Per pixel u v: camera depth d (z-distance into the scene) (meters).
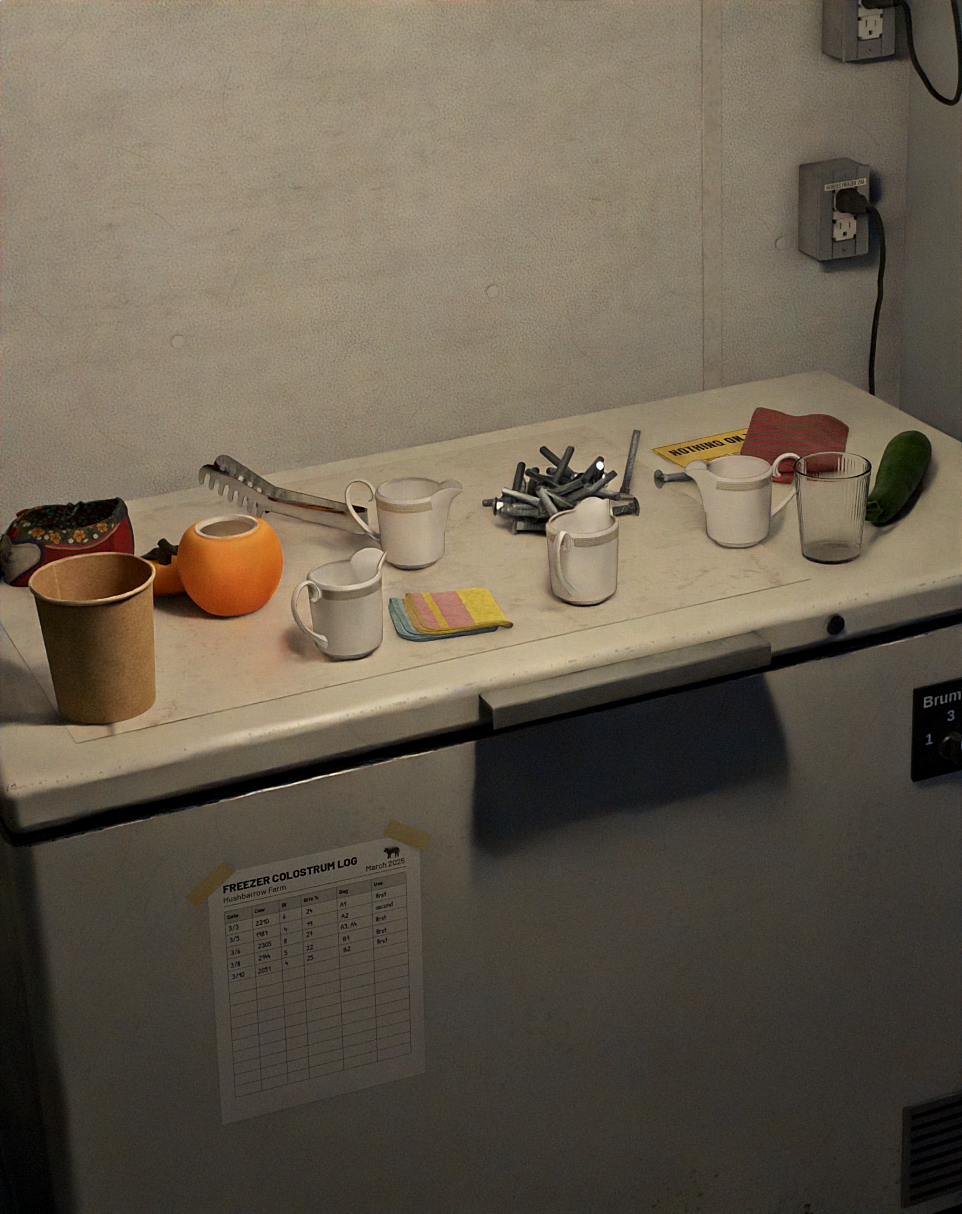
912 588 2.493
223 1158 2.422
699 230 3.092
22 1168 2.562
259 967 2.354
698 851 2.515
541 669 2.354
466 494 2.772
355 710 2.290
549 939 2.482
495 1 2.872
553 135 2.964
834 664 2.495
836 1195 2.774
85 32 2.698
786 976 2.625
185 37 2.743
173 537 2.696
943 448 2.834
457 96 2.896
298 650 2.409
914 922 2.669
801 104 3.083
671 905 2.528
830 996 2.661
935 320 3.108
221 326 2.886
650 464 2.834
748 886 2.559
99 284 2.809
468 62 2.886
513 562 2.585
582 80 2.952
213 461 2.946
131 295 2.829
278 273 2.890
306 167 2.855
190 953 2.319
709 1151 2.674
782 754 2.512
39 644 2.452
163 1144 2.387
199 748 2.238
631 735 2.428
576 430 2.947
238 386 2.923
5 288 2.768
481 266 2.990
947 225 3.039
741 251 3.128
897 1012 2.708
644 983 2.552
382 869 2.369
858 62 3.093
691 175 3.058
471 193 2.949
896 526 2.627
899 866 2.631
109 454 2.890
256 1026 2.378
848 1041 2.695
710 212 3.086
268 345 2.918
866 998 2.683
